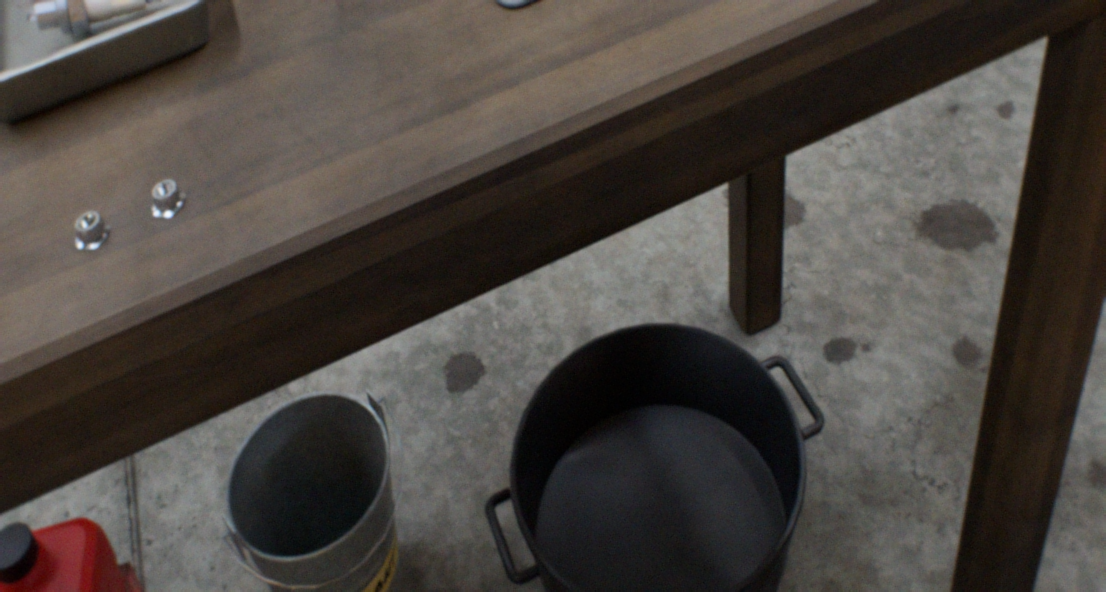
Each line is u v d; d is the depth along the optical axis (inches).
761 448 55.27
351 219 20.74
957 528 51.55
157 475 61.20
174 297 20.14
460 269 25.18
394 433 60.46
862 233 64.50
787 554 50.68
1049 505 40.47
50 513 60.67
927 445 54.67
